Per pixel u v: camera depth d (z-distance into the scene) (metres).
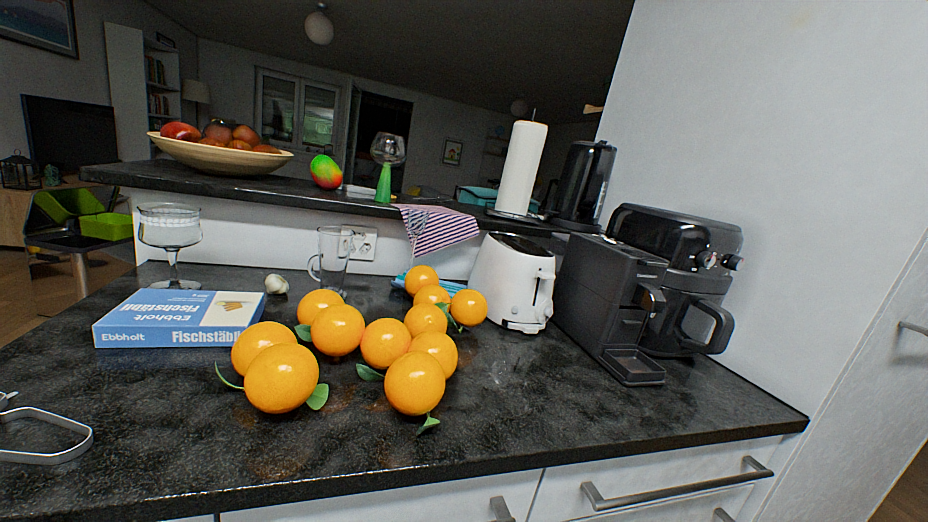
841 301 0.588
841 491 0.772
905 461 0.831
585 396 0.552
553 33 2.656
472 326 0.673
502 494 0.460
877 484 0.827
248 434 0.373
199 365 0.460
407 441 0.403
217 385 0.432
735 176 0.765
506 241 0.838
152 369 0.438
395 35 3.413
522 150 0.909
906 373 0.661
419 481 0.379
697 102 0.865
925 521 1.581
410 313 0.589
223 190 0.684
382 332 0.493
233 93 5.511
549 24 2.513
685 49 0.910
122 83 3.416
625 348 0.677
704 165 0.834
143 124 3.567
